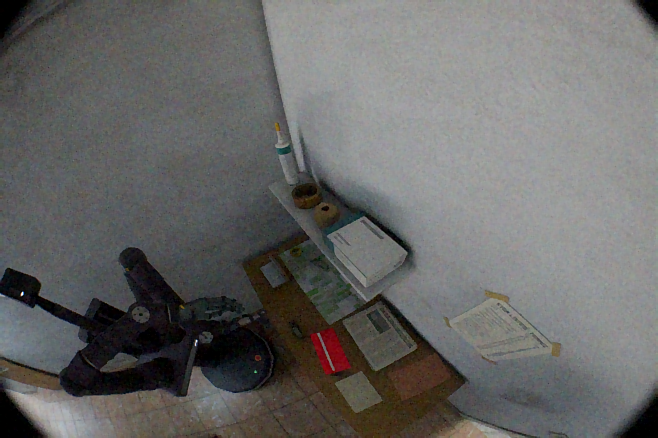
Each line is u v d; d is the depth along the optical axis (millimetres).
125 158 511
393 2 189
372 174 512
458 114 245
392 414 531
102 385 230
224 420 943
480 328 409
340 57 356
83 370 182
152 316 369
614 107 72
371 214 625
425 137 319
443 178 334
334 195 789
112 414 647
